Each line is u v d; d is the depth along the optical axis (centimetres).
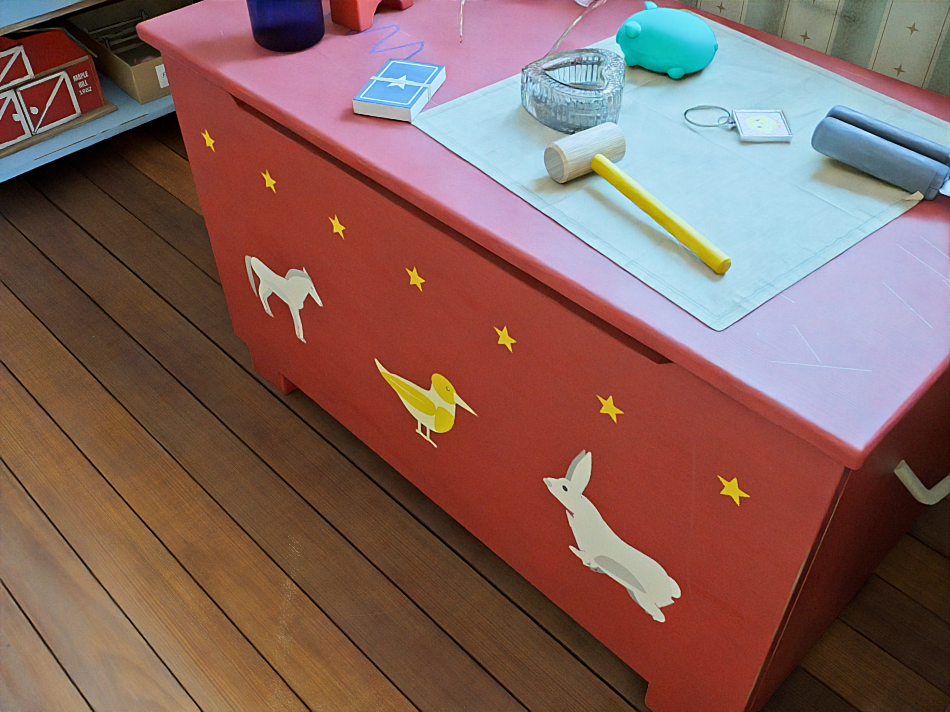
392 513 116.9
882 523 87.4
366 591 108.9
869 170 75.3
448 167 79.0
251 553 112.9
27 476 121.9
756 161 78.9
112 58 171.3
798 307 65.4
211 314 144.8
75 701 99.6
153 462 123.4
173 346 139.6
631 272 68.3
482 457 95.5
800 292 66.6
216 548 113.4
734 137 81.7
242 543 113.9
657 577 82.4
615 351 70.5
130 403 131.2
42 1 144.6
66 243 158.6
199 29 99.0
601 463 79.8
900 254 69.6
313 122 84.7
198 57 94.3
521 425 86.4
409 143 81.9
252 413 129.6
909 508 97.2
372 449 116.4
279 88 89.4
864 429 57.1
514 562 102.7
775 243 70.6
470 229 73.5
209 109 101.0
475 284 80.0
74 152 179.7
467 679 100.8
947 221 72.6
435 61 93.0
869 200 74.5
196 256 155.5
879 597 107.5
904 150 73.7
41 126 162.2
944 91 96.9
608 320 66.7
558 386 78.6
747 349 62.4
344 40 96.7
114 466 123.0
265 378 134.5
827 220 72.6
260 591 109.0
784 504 65.3
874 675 100.6
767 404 59.3
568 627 105.2
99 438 126.5
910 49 97.3
